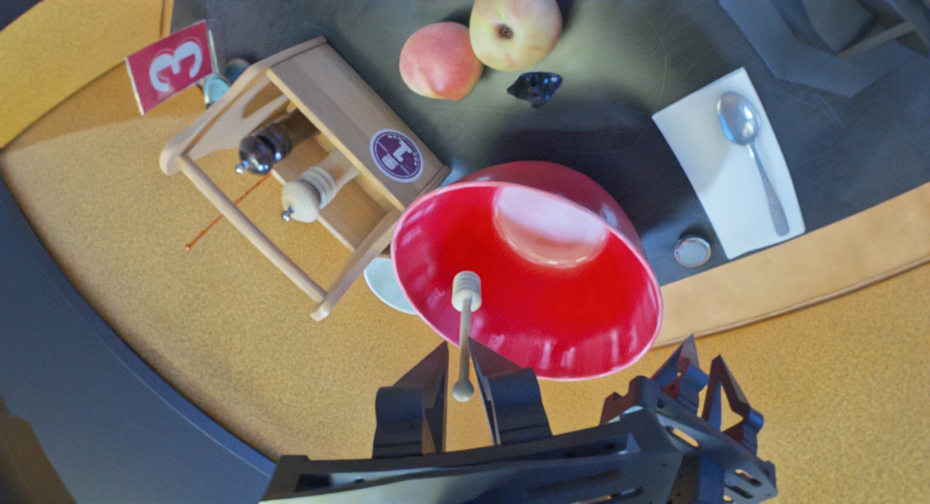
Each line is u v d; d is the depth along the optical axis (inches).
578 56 11.75
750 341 29.58
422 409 5.28
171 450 26.21
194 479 26.75
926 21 2.29
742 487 6.99
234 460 30.46
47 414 17.26
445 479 3.71
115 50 23.51
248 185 36.65
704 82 10.47
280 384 33.25
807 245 23.12
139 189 27.31
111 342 21.74
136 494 21.73
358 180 20.03
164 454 25.53
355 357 39.80
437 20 12.40
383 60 14.49
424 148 17.11
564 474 3.86
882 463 12.81
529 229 18.65
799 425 20.47
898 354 15.87
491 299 19.64
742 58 9.18
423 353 46.11
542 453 4.47
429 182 16.79
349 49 14.50
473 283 10.26
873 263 20.36
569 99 13.16
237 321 32.11
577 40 11.30
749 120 10.39
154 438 25.37
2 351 14.55
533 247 19.46
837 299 23.83
